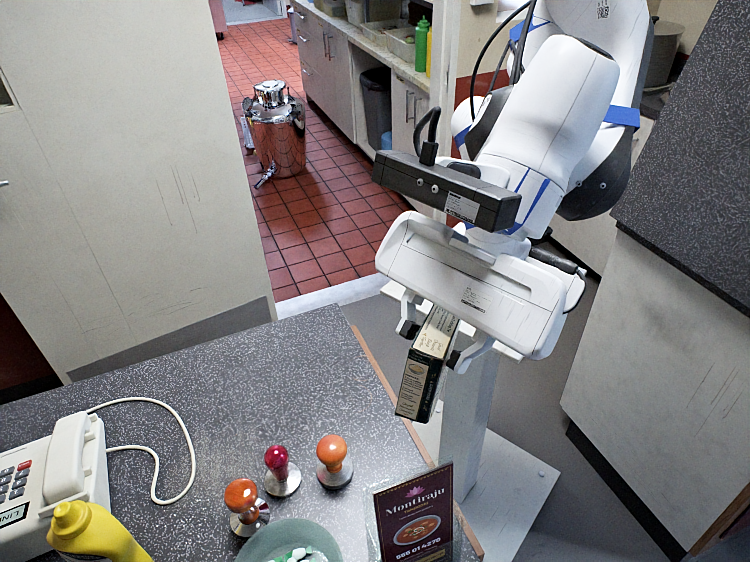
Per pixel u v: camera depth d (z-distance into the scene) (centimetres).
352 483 78.0
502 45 196.9
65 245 160.2
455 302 47.0
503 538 157.7
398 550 62.3
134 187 161.6
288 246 284.7
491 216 34.7
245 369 96.4
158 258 179.5
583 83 42.6
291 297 250.9
